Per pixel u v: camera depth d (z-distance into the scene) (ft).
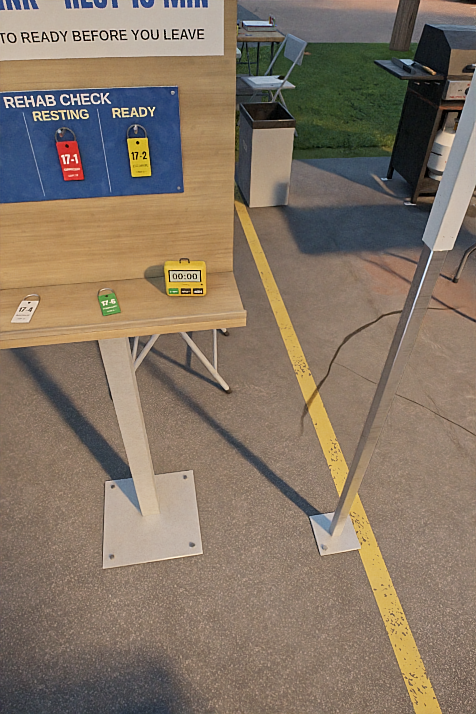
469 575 4.856
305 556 4.975
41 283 2.931
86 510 5.286
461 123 2.240
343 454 5.940
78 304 2.827
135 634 4.378
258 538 5.108
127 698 4.002
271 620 4.504
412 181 11.064
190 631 4.413
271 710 3.969
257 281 8.669
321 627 4.468
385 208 11.023
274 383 6.805
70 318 2.728
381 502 5.461
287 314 7.977
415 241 9.927
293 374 6.948
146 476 4.704
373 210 10.925
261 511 5.343
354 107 16.986
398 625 4.490
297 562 4.926
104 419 6.242
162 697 4.017
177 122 2.409
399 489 5.591
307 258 9.298
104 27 2.079
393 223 10.486
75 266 2.893
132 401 3.910
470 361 7.257
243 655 4.277
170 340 7.421
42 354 7.112
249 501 5.430
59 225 2.692
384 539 5.132
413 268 9.150
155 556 4.912
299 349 7.346
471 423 6.356
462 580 4.817
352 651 4.320
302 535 5.145
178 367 6.990
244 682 4.119
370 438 3.877
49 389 6.600
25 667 4.141
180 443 5.996
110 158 2.474
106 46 2.131
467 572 4.879
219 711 3.955
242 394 6.634
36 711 3.903
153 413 6.340
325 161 13.052
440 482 5.673
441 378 6.969
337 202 11.172
